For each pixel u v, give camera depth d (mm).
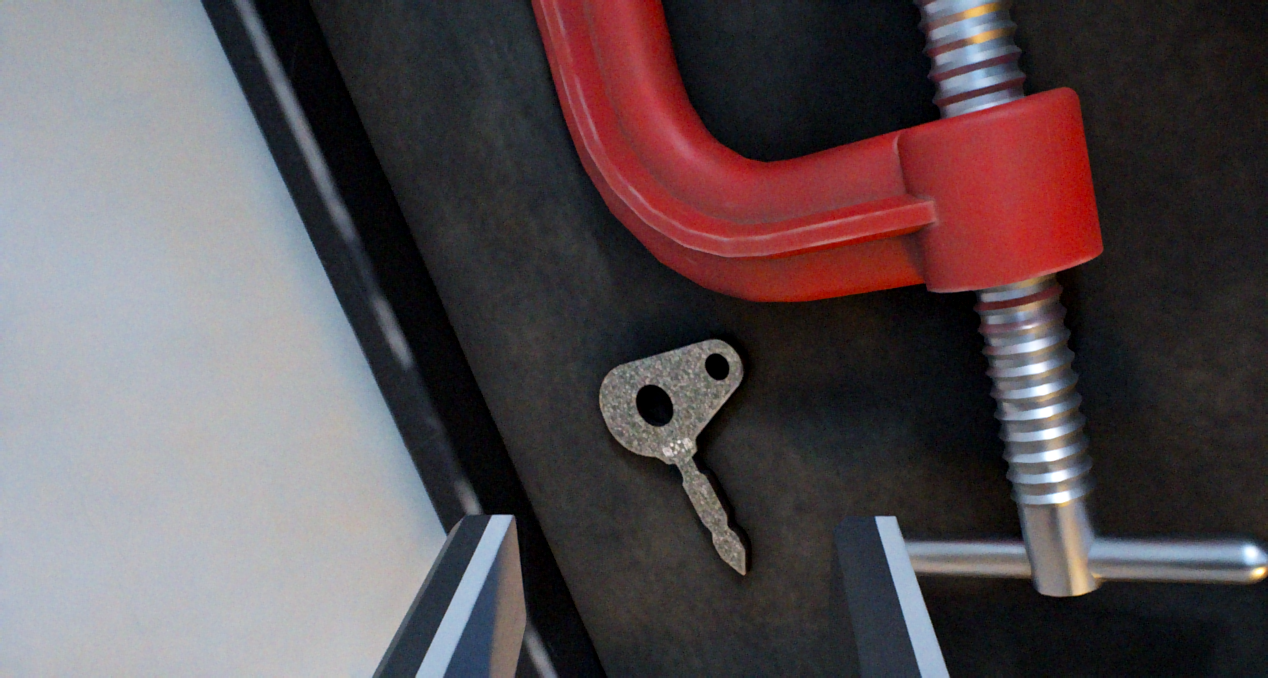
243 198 268
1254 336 147
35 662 211
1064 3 145
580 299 205
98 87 245
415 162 214
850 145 155
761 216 162
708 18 171
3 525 212
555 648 232
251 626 247
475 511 223
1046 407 149
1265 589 159
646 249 193
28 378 221
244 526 251
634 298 199
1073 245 138
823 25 162
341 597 267
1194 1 137
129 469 233
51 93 236
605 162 169
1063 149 135
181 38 264
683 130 169
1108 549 153
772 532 202
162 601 233
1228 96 139
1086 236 139
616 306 201
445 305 224
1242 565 142
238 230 265
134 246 244
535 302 211
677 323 196
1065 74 148
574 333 209
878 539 148
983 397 171
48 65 237
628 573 225
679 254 174
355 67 213
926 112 159
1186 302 150
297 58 210
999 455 173
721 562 211
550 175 198
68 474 223
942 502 181
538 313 212
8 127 228
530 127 197
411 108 209
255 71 208
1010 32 138
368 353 221
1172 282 150
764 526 202
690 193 168
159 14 260
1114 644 175
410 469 292
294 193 215
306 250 280
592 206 196
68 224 233
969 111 139
